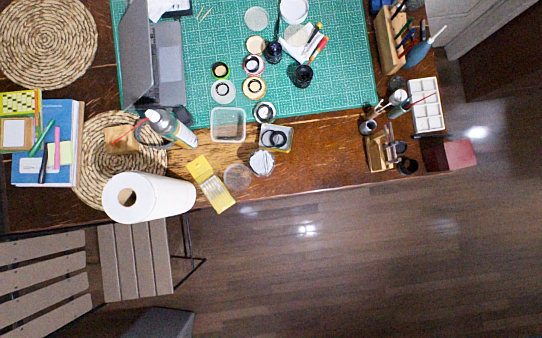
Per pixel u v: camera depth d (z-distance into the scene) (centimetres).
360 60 62.7
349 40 63.0
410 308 133.9
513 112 139.9
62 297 73.9
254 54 61.5
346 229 135.6
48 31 62.0
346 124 62.2
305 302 133.4
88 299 82.0
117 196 42.4
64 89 61.8
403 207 136.5
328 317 133.2
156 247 89.1
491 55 121.6
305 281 134.0
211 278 133.5
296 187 61.3
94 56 62.0
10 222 60.1
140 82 52.3
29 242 66.9
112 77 62.1
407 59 59.5
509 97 140.3
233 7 63.1
